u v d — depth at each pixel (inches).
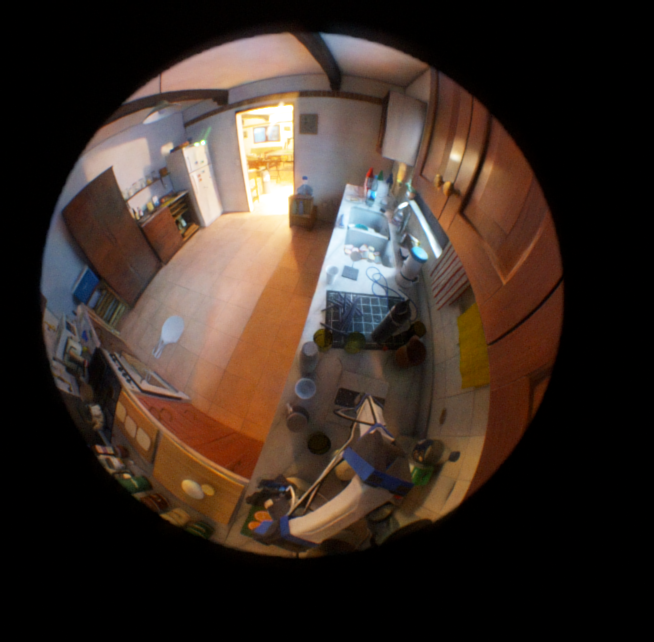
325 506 4.28
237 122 62.00
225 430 35.46
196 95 27.38
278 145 226.84
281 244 96.74
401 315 19.03
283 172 199.79
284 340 63.47
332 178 85.85
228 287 78.07
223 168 92.77
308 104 49.25
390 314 21.11
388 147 36.83
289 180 173.43
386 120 29.46
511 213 2.65
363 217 59.20
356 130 56.81
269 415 46.96
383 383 22.19
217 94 36.70
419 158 13.24
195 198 89.85
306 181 85.97
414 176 15.60
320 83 36.02
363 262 38.18
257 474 14.10
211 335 63.40
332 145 68.38
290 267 85.69
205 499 8.49
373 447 6.61
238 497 10.40
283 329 66.14
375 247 50.41
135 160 41.95
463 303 17.43
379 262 45.78
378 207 57.93
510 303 3.23
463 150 4.91
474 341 11.66
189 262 89.55
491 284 4.71
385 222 54.80
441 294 21.20
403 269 31.91
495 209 3.84
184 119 53.49
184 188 83.40
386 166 68.41
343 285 34.03
